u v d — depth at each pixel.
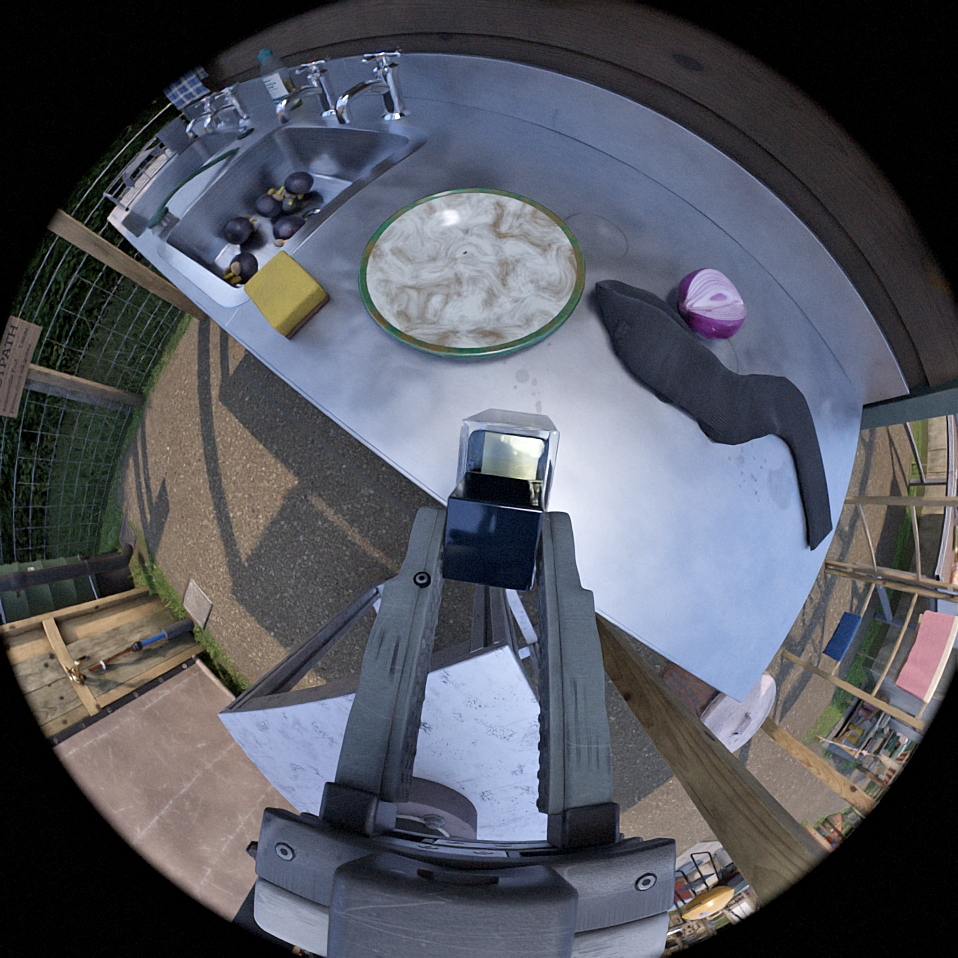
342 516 1.170
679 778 0.282
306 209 0.425
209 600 1.158
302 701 0.301
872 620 1.156
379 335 0.274
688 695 0.923
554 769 0.054
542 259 0.264
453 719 0.293
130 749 0.358
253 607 1.163
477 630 0.360
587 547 0.271
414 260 0.267
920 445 1.137
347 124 0.279
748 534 0.271
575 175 0.278
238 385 1.178
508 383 0.273
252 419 1.173
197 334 1.183
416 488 1.171
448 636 1.163
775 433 0.258
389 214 0.276
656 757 1.150
